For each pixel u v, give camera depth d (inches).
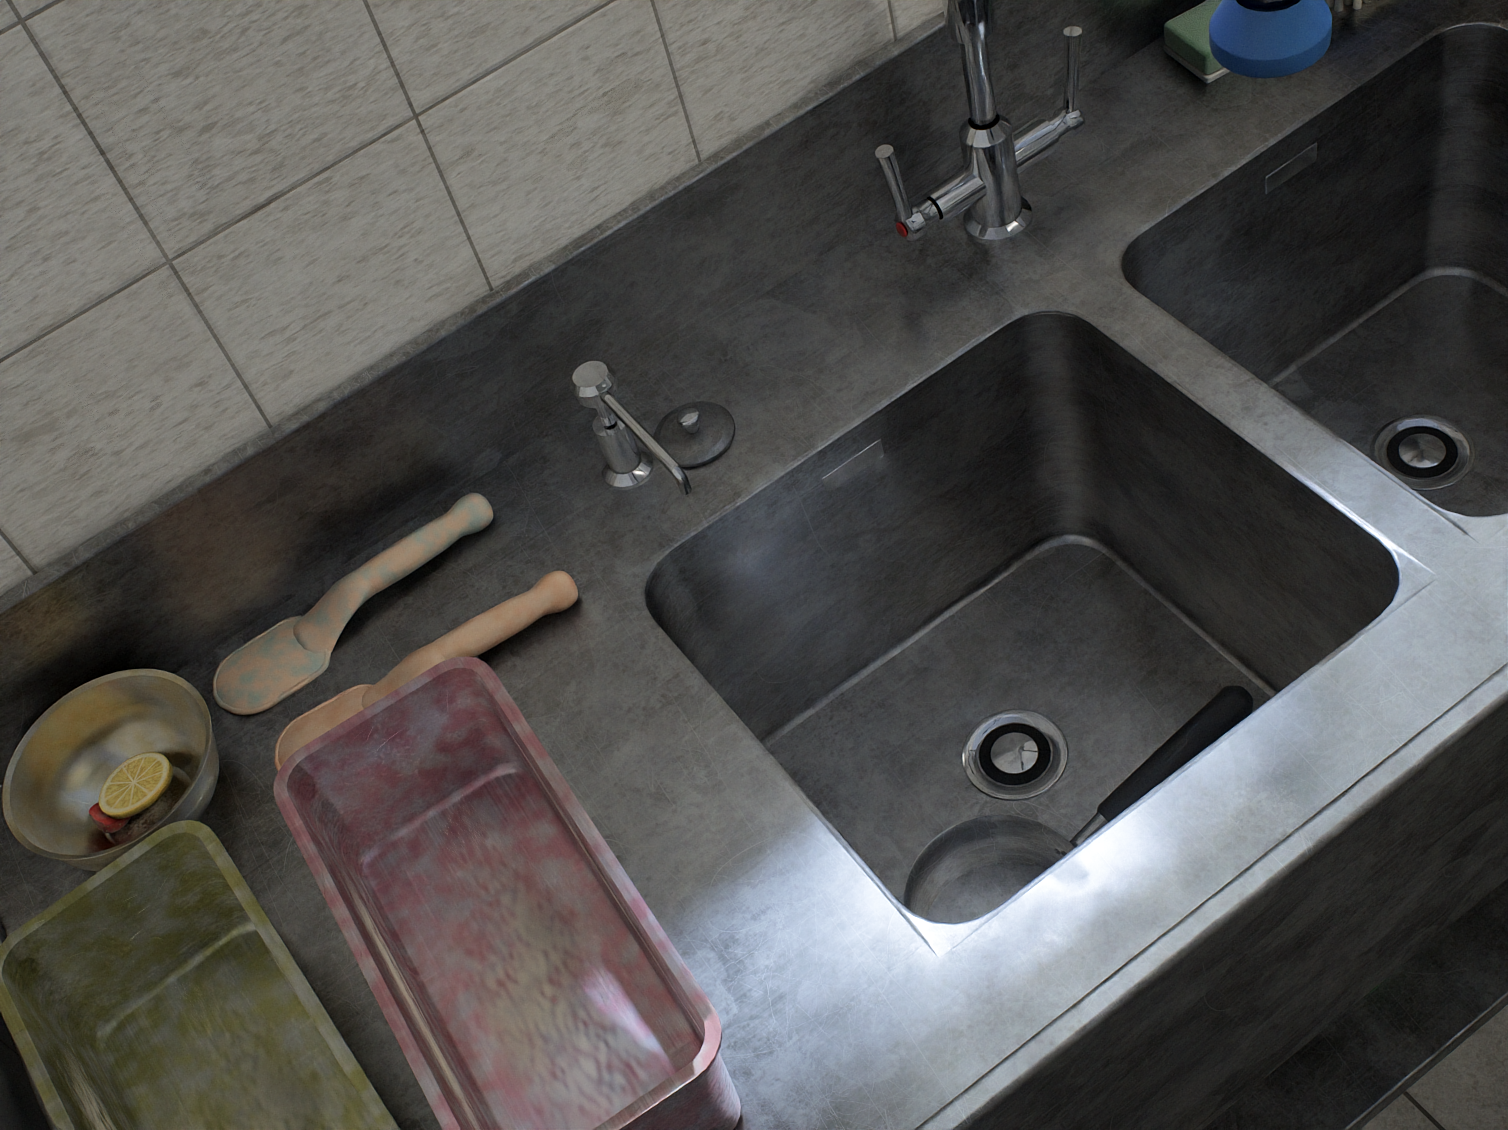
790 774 63.76
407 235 53.97
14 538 52.37
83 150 46.82
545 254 57.33
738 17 56.22
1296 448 53.99
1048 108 65.53
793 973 47.04
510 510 59.04
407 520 59.56
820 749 64.13
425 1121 46.65
